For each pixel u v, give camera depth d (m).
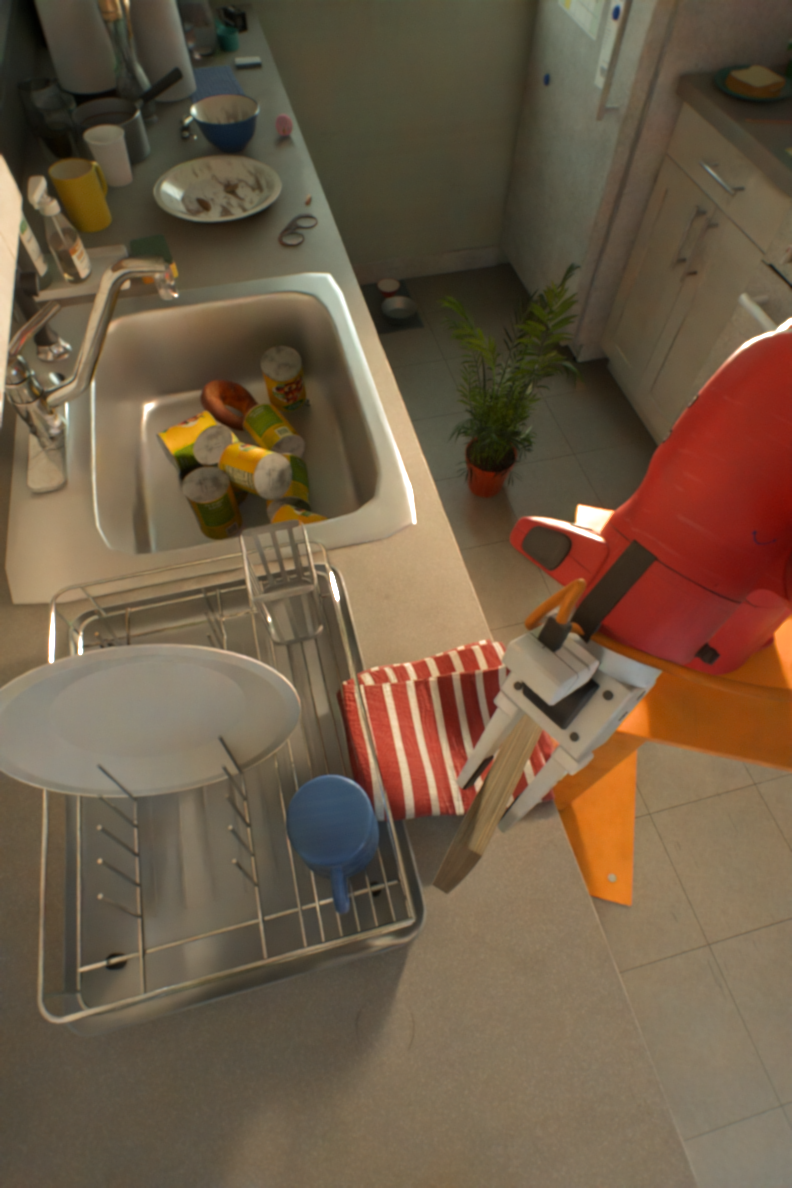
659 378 1.982
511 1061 0.532
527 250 2.346
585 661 0.308
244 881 0.599
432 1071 0.528
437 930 0.583
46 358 0.978
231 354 1.160
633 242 1.963
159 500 1.079
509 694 0.398
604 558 0.336
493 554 1.923
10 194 0.307
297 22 1.867
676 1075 1.261
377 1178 0.493
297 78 1.983
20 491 0.849
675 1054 1.279
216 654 0.459
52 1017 0.466
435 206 2.440
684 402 1.758
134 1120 0.510
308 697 0.698
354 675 0.612
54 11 1.301
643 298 1.974
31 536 0.810
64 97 1.379
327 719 0.685
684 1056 1.277
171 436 1.062
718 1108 1.234
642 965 1.360
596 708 0.361
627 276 2.019
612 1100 0.519
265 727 0.580
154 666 0.481
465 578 0.786
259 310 1.102
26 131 1.376
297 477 1.025
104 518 0.855
